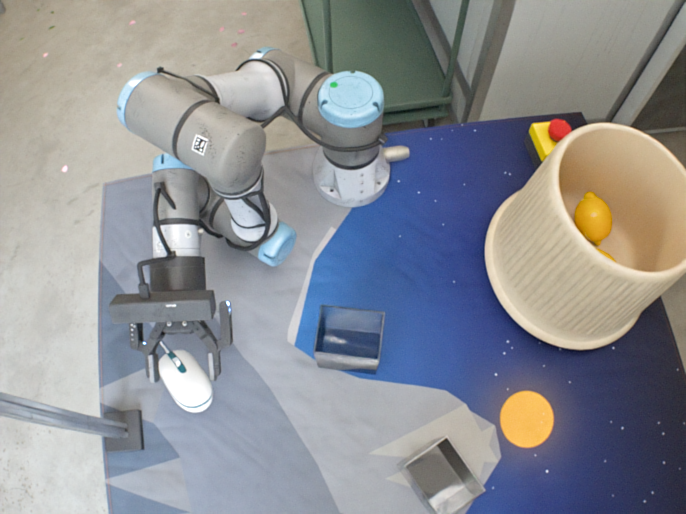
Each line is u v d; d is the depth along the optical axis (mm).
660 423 650
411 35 1843
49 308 1633
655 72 1518
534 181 600
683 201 558
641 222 675
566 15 1317
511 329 720
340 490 635
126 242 791
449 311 734
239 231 649
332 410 680
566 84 1636
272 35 2138
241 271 767
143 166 1863
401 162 841
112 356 714
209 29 2173
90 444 1443
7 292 1660
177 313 550
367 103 635
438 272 760
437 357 707
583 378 686
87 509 1357
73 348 1573
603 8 1296
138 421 663
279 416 678
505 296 691
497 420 667
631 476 622
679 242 565
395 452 655
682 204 562
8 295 1655
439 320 729
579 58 1509
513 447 651
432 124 1831
